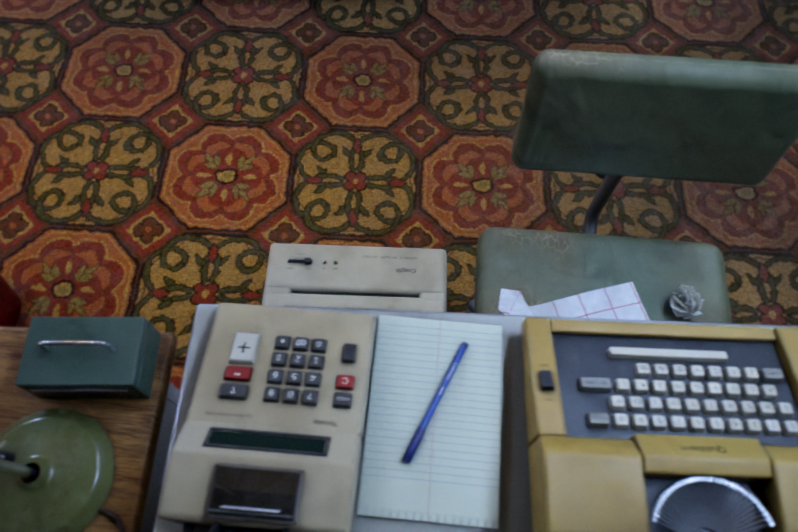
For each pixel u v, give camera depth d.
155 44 1.985
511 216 1.741
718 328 0.780
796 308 1.634
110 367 0.821
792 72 0.846
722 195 1.772
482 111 1.889
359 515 0.725
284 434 0.706
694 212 1.749
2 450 0.802
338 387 0.739
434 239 1.710
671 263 1.162
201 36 2.000
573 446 0.664
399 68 1.955
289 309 0.797
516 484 0.741
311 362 0.753
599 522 0.631
